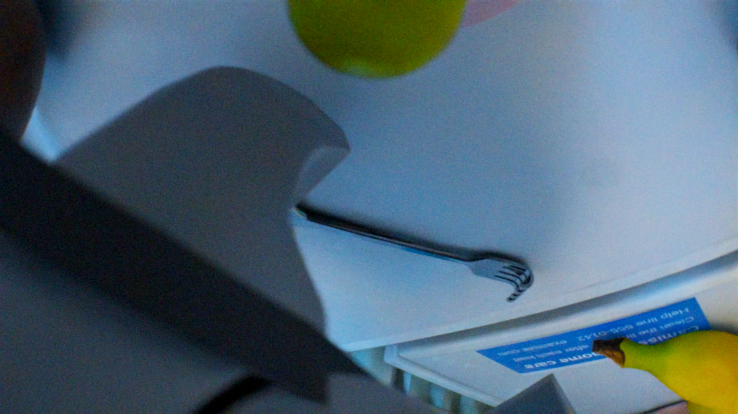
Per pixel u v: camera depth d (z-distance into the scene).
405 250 0.152
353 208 0.145
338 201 0.144
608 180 0.112
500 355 0.227
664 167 0.103
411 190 0.132
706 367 0.150
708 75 0.077
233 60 0.104
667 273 0.138
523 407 0.087
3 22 0.066
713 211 0.110
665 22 0.072
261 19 0.093
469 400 0.321
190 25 0.097
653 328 0.175
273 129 0.053
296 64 0.102
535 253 0.146
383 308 0.205
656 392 0.253
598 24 0.078
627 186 0.112
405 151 0.119
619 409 0.295
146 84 0.116
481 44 0.089
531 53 0.087
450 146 0.115
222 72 0.053
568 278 0.154
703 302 0.151
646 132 0.096
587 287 0.156
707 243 0.122
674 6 0.068
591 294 0.159
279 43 0.098
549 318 0.188
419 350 0.242
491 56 0.090
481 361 0.241
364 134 0.117
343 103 0.110
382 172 0.128
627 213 0.120
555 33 0.082
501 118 0.104
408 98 0.105
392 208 0.141
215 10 0.093
